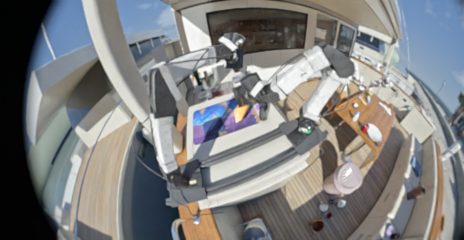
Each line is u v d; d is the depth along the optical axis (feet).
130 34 4.074
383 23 2.511
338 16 5.669
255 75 1.186
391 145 4.216
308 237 2.304
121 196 1.523
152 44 8.533
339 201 2.955
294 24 15.633
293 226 2.741
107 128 3.527
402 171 2.076
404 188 1.351
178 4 2.533
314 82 9.519
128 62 0.839
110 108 3.303
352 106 3.725
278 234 2.568
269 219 3.035
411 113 3.821
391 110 3.438
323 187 3.667
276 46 20.291
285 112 6.889
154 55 1.380
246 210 3.312
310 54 0.883
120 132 3.987
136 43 5.342
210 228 1.233
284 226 2.784
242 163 1.579
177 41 2.369
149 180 4.007
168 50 2.067
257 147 1.754
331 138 5.368
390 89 6.302
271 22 20.201
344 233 1.997
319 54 0.813
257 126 2.064
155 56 1.405
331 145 5.074
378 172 3.399
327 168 4.265
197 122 2.169
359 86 4.064
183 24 3.365
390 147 4.145
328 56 0.766
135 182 2.841
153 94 0.575
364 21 4.293
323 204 3.015
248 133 1.962
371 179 3.297
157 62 1.505
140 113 1.225
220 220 1.649
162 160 0.804
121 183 1.874
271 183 1.630
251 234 1.597
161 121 0.714
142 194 2.907
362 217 2.198
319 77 10.292
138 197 2.525
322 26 11.118
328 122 6.164
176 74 0.740
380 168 3.503
